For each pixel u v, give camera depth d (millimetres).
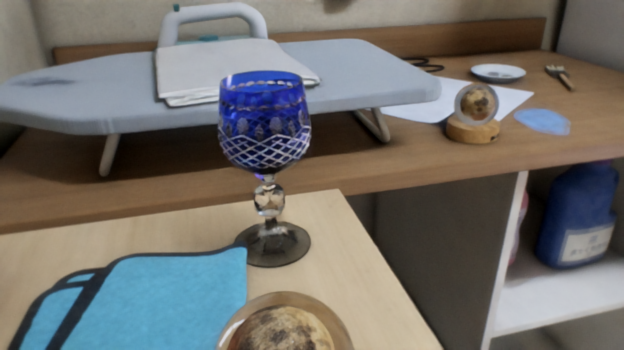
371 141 685
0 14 766
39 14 935
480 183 794
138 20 985
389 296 313
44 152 667
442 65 1072
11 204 533
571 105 819
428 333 283
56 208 524
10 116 552
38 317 297
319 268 341
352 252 358
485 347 862
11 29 804
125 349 270
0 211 519
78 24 960
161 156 648
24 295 320
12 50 797
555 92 889
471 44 1191
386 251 1286
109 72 690
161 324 287
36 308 305
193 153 656
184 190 557
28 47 876
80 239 380
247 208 420
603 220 977
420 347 274
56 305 307
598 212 959
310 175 588
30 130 748
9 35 792
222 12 916
